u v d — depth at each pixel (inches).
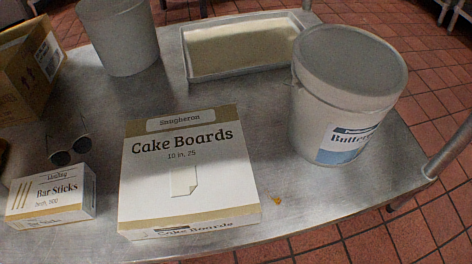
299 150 22.45
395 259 23.53
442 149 17.74
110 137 25.38
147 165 19.83
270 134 24.60
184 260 25.80
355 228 26.72
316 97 16.53
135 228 16.49
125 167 19.78
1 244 17.25
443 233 24.22
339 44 18.07
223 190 18.21
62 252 17.48
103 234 18.75
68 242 18.11
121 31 26.78
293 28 36.30
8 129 27.14
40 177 19.69
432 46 50.61
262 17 38.16
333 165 21.43
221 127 21.93
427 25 57.70
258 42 34.09
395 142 22.97
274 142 23.98
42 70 29.13
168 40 36.59
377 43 18.21
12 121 26.83
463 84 41.76
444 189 28.16
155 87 29.91
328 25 19.59
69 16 71.63
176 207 17.49
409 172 20.67
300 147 22.02
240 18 37.63
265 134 24.63
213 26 37.52
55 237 18.32
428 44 51.13
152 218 16.98
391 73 15.80
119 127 26.19
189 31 37.15
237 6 63.20
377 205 19.33
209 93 28.66
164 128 22.19
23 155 24.26
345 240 25.95
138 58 30.64
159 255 17.72
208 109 23.34
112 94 29.69
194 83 29.90
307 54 17.30
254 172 22.08
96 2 25.82
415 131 34.88
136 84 30.54
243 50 33.00
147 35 29.93
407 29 55.44
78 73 33.34
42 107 28.68
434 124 35.48
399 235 25.29
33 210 17.53
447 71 44.37
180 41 36.14
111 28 26.00
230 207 17.34
